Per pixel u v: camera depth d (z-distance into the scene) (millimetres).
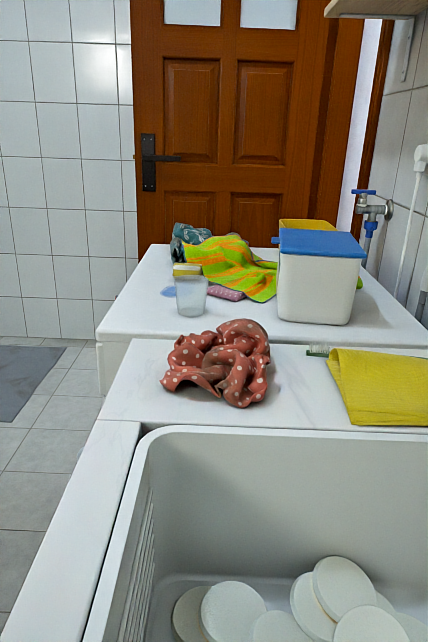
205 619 467
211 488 496
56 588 302
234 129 2019
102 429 463
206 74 1927
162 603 518
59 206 2322
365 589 502
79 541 337
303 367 599
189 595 503
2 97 2129
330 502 500
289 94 1980
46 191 2294
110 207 2317
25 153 2225
